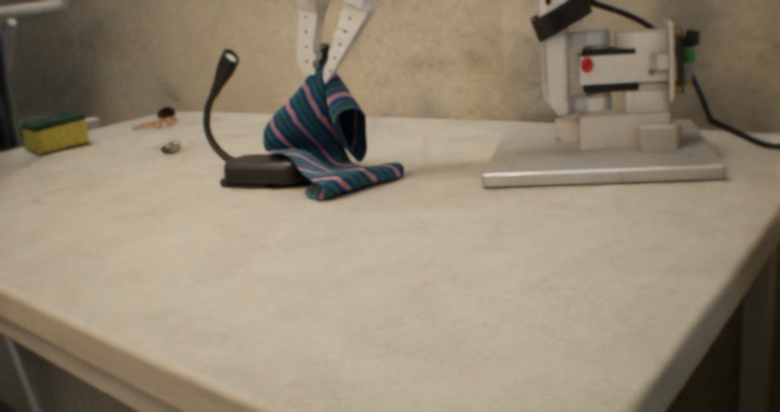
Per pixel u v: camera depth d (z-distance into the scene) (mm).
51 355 527
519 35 821
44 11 1178
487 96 862
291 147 671
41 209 658
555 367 299
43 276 474
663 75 589
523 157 606
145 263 480
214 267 459
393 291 394
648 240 426
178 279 445
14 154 995
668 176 533
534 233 459
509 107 846
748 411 650
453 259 431
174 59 1239
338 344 341
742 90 678
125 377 367
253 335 359
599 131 605
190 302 407
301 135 664
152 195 663
